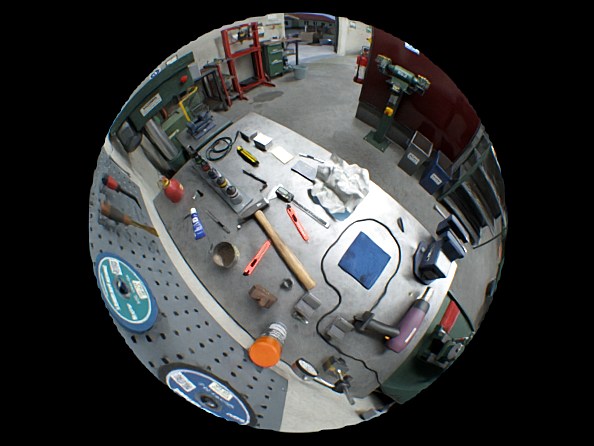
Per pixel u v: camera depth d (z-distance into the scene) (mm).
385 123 1500
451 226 411
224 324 401
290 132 702
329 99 2140
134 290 132
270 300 413
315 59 2983
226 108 2063
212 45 1143
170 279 306
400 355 391
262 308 474
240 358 261
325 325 454
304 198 591
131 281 137
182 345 169
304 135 1843
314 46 3838
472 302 1081
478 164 754
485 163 775
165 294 245
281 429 80
